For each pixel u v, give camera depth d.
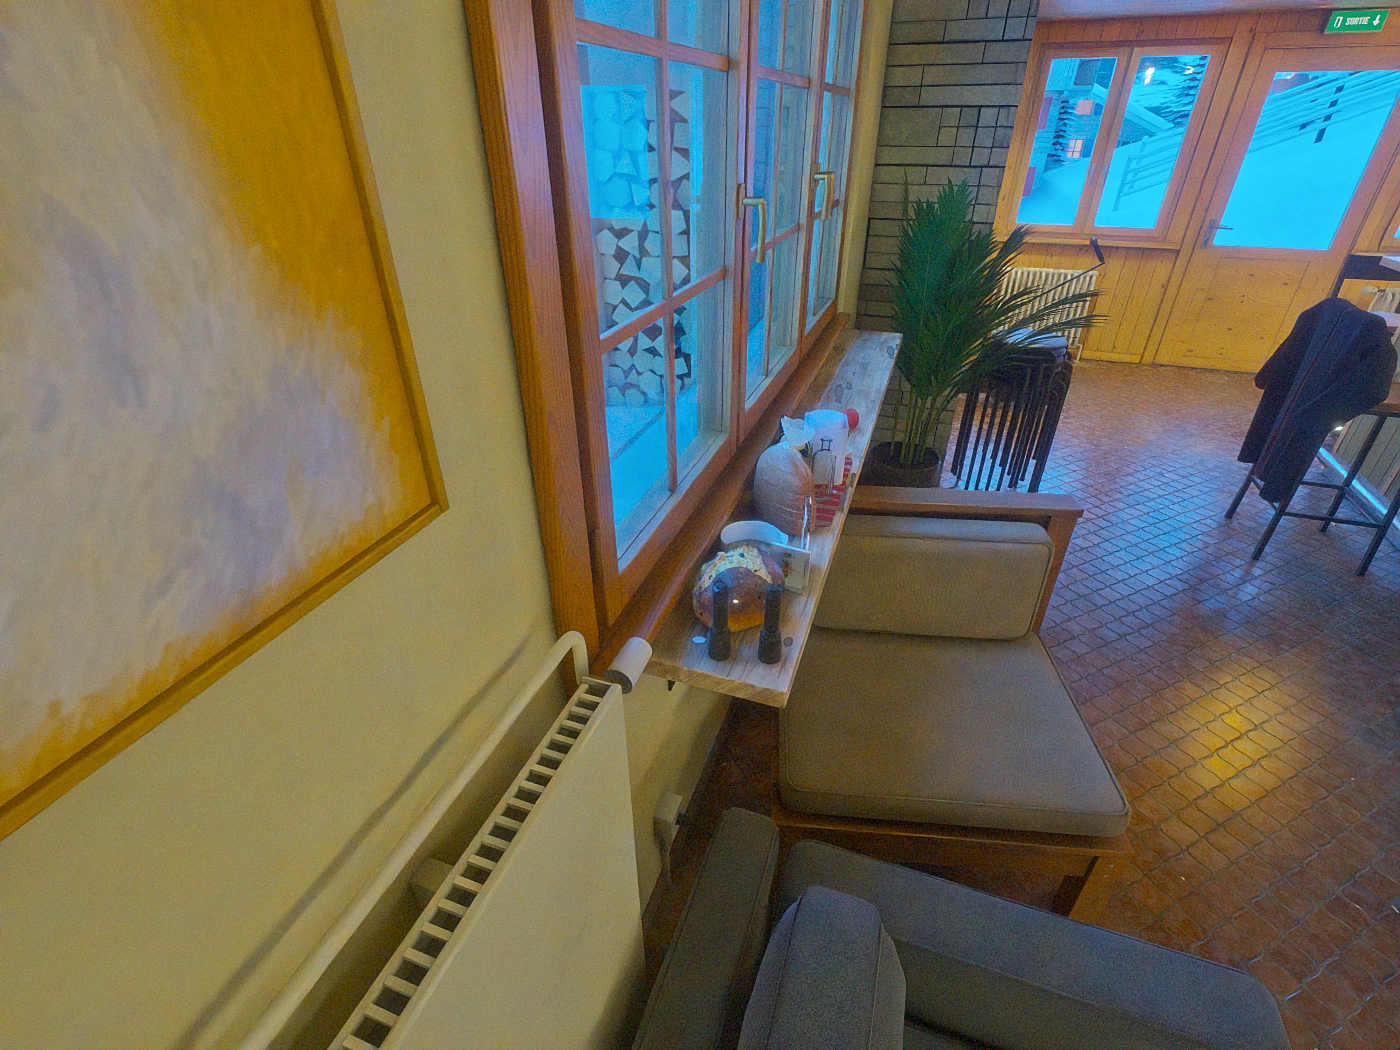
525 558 0.808
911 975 1.091
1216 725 2.197
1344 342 2.609
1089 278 5.165
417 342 0.577
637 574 1.074
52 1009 0.391
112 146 0.334
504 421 0.719
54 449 0.333
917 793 1.479
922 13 2.672
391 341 0.528
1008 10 2.602
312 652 0.527
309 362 0.461
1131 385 5.018
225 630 0.436
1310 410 2.618
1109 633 2.591
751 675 1.064
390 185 0.522
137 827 0.420
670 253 1.029
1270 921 1.659
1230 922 1.657
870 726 1.618
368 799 0.617
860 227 2.908
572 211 0.709
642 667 0.899
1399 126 4.326
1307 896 1.713
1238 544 3.134
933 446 3.528
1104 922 1.657
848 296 2.920
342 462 0.503
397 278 0.511
